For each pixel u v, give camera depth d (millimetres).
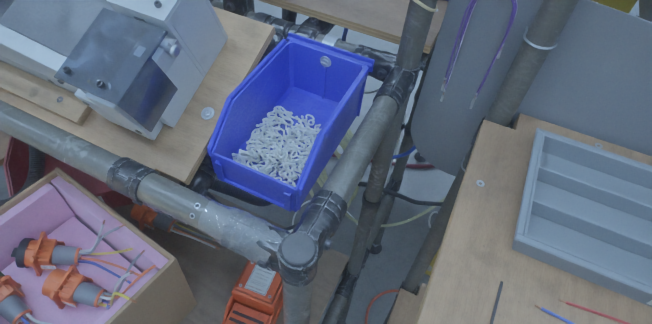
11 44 408
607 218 395
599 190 397
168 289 705
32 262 705
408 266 1339
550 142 437
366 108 1807
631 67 410
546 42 400
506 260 367
